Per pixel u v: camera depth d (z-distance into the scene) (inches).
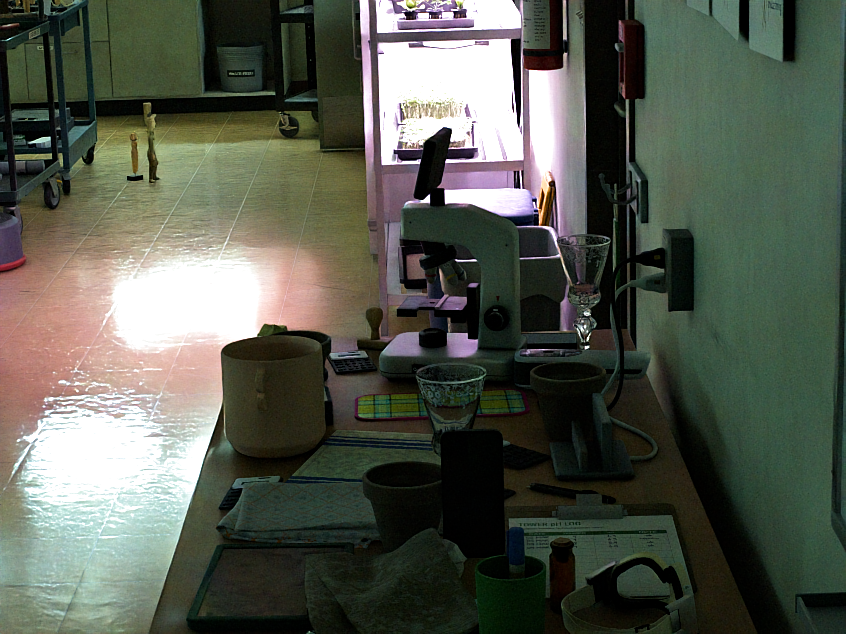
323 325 268.00
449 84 285.68
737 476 105.13
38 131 383.29
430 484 98.14
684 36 120.36
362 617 90.21
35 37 342.42
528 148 250.43
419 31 246.96
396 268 269.95
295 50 489.16
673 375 131.02
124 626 169.10
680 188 124.47
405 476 101.88
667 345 133.75
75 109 470.48
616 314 120.73
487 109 294.91
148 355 255.66
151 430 223.82
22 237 332.56
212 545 102.00
